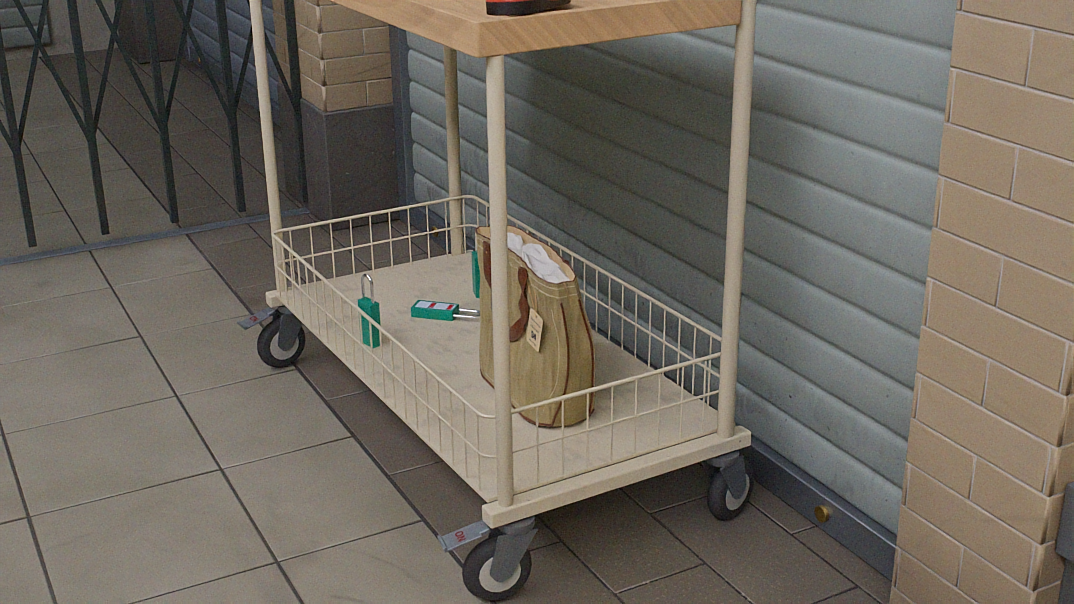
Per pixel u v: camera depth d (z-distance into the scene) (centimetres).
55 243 314.3
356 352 217.4
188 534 195.3
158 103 306.2
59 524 198.0
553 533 195.1
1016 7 134.0
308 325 228.0
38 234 320.5
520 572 177.8
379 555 189.7
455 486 207.5
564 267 187.7
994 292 144.4
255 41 225.1
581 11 153.2
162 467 213.9
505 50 149.7
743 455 209.2
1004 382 145.7
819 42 175.5
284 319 244.1
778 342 197.1
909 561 166.4
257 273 294.6
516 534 173.8
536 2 150.9
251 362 251.0
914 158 163.8
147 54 500.9
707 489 206.0
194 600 179.8
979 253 145.3
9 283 290.4
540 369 188.9
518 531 173.6
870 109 169.1
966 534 155.9
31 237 302.6
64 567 187.3
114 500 204.4
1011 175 139.0
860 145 173.3
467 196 255.6
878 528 183.8
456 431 178.8
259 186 354.8
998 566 152.1
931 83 158.4
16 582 184.0
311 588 182.2
